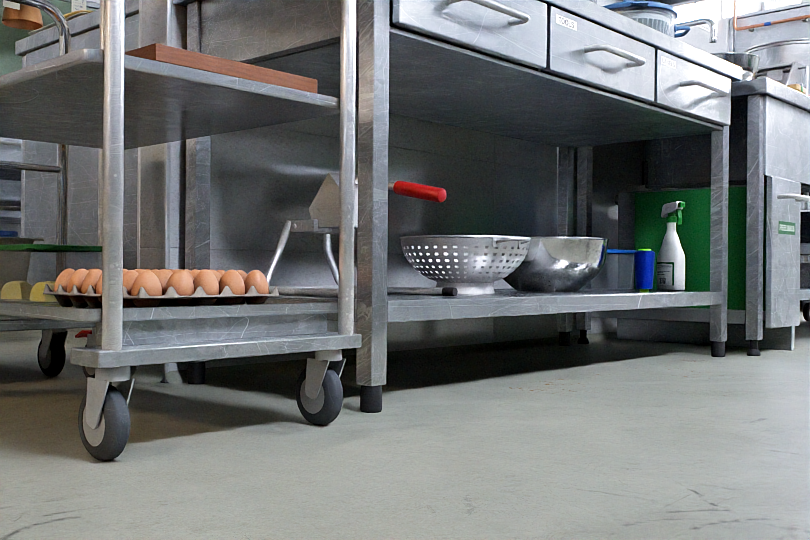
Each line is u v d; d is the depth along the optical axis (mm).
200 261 1942
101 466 1129
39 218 2438
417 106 2318
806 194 4821
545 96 2173
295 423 1458
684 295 2476
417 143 2567
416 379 2065
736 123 3014
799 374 2234
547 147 3063
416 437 1344
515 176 2925
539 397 1785
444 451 1241
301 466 1139
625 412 1602
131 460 1166
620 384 2004
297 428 1412
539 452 1240
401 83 2036
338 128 2336
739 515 925
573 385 1979
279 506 945
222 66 1291
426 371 2232
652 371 2275
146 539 826
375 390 1574
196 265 1935
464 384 1981
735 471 1131
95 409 1144
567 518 908
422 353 2583
